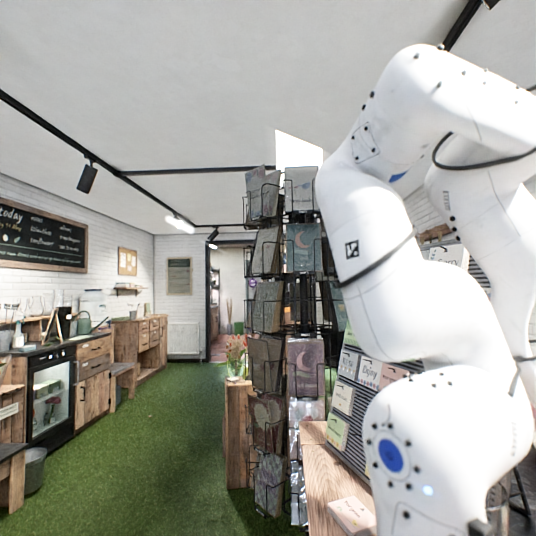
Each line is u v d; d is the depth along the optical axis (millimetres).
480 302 319
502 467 253
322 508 599
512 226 345
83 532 1822
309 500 622
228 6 1257
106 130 2202
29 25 1328
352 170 365
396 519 249
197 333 6013
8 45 1433
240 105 1934
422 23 1357
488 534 214
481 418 250
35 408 2983
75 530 1838
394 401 258
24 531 1846
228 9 1271
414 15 1316
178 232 6097
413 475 234
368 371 741
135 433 3078
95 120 2071
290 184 1125
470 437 234
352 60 1570
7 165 2767
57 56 1505
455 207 376
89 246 4214
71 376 2980
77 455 2688
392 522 253
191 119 2082
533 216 343
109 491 2209
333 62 1581
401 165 350
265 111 2005
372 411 272
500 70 1664
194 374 5193
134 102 1882
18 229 3084
